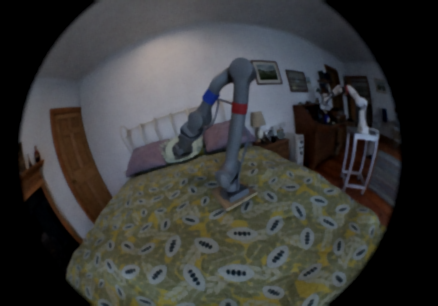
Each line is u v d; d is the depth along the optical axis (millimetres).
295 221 271
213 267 205
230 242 272
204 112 379
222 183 398
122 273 157
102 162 1465
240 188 447
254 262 196
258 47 1233
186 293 139
